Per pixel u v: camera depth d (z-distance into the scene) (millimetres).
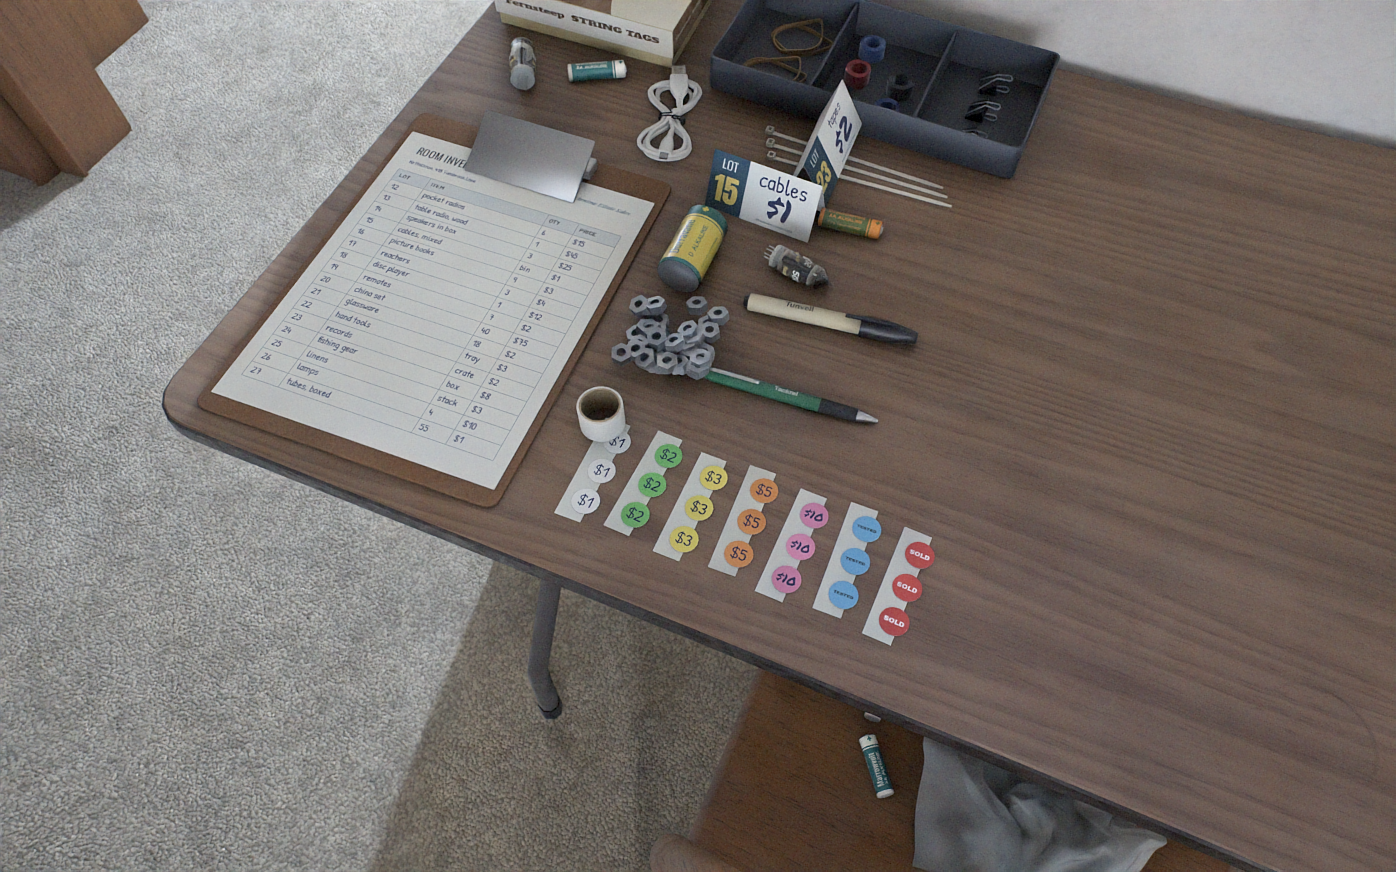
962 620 650
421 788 1311
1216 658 640
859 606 654
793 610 652
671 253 764
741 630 644
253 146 1903
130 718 1354
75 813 1296
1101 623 650
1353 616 656
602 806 1302
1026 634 646
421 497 691
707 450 713
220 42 2049
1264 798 597
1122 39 901
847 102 841
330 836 1280
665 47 901
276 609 1435
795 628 646
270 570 1463
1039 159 865
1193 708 623
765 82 873
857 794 870
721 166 811
